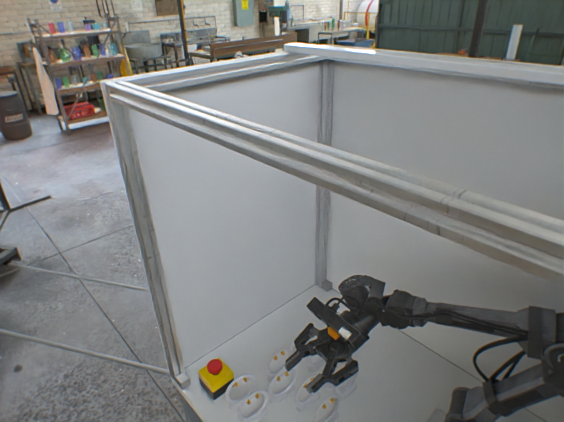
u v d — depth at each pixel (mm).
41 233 3547
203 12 8933
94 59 5865
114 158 5085
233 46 6898
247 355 1171
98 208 3922
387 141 1029
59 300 2764
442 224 300
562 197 774
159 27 8409
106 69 8015
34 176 4666
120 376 2201
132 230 3540
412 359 1140
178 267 997
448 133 900
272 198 1136
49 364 2289
